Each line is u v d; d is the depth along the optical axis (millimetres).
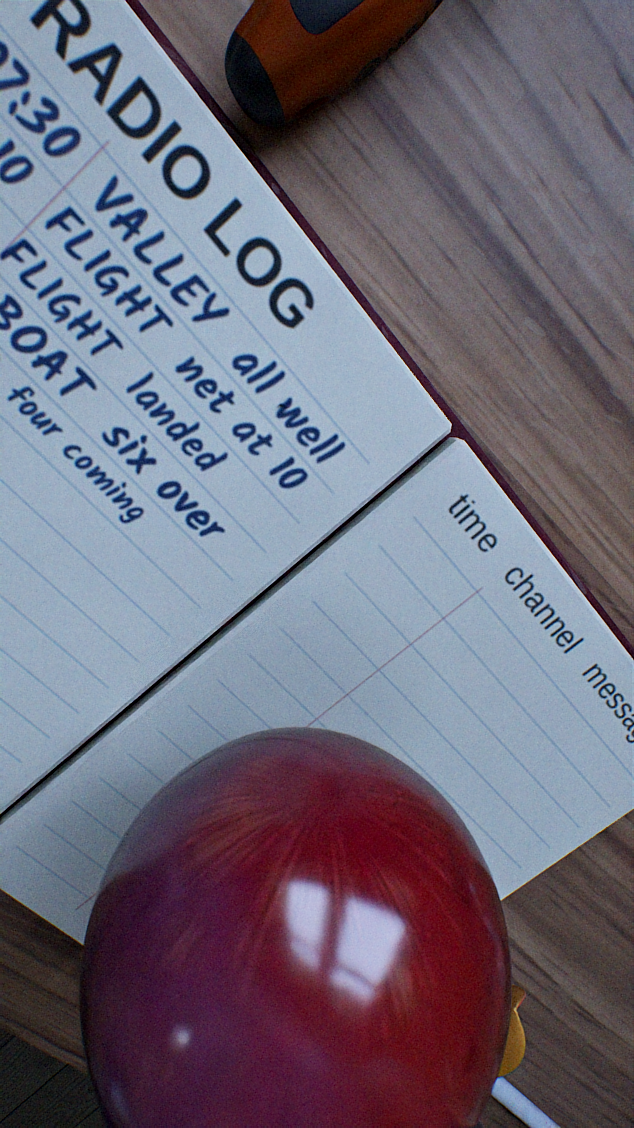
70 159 134
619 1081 269
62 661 171
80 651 171
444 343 165
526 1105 258
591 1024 256
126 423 152
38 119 131
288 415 155
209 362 149
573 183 155
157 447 155
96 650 171
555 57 146
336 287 146
